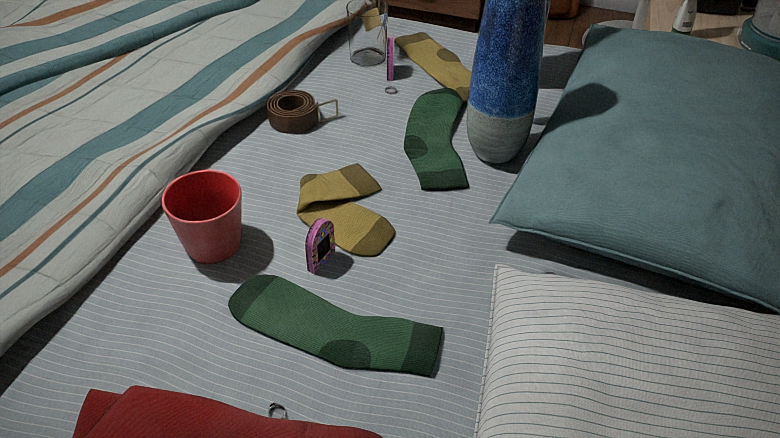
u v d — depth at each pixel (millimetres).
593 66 1162
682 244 891
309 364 849
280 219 1036
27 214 993
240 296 914
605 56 1166
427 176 1095
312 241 917
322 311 898
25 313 841
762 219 902
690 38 1249
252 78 1244
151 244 994
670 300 812
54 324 886
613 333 745
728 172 947
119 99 1211
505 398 708
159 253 981
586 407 679
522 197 975
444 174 1099
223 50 1336
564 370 710
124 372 835
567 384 696
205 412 746
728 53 1209
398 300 925
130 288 933
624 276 961
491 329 829
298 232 1016
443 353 864
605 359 719
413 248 995
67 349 858
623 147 993
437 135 1179
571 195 950
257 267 965
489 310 915
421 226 1029
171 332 881
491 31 972
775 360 720
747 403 677
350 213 1036
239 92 1215
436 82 1315
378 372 842
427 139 1172
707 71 1141
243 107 1176
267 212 1046
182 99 1212
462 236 1015
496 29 965
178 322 893
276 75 1261
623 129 1020
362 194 1067
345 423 791
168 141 1085
